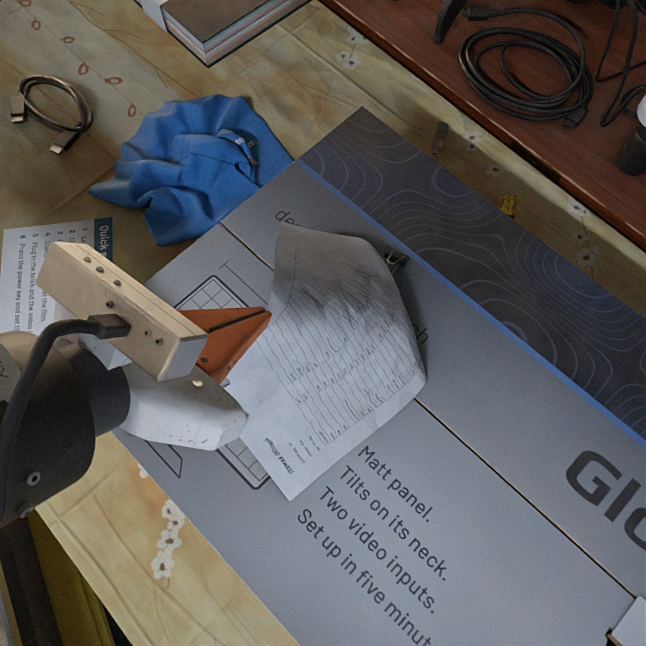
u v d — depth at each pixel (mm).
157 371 288
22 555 1126
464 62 949
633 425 607
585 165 881
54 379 270
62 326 257
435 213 704
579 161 884
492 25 987
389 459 596
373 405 599
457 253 684
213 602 672
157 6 959
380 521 574
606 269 825
